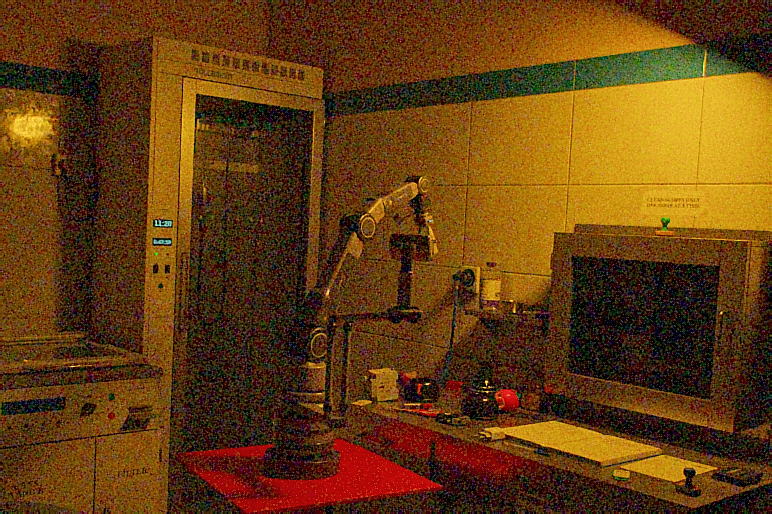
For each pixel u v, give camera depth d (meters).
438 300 3.256
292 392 2.260
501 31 3.026
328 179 3.765
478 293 3.103
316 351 2.275
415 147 3.349
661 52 2.551
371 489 2.188
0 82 3.349
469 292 3.136
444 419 2.504
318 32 3.827
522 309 2.883
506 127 3.002
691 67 2.480
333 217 3.739
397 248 1.893
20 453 2.764
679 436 2.491
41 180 3.480
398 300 1.863
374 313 1.918
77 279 3.607
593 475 2.036
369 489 2.187
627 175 2.639
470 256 3.132
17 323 3.462
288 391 2.270
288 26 4.000
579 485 2.045
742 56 2.366
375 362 3.531
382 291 3.497
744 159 2.363
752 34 2.351
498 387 3.014
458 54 3.183
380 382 2.771
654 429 2.572
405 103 3.391
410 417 2.564
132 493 3.027
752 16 2.351
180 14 3.821
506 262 3.003
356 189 3.620
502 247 3.017
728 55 2.396
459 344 3.174
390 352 3.461
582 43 2.770
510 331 2.990
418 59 3.344
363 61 3.593
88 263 3.632
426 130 3.302
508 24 3.002
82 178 3.587
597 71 2.720
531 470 2.154
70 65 3.525
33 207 3.467
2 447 2.750
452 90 3.198
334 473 2.291
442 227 3.239
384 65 3.494
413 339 3.360
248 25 4.047
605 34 2.704
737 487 1.996
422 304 3.321
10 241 3.420
